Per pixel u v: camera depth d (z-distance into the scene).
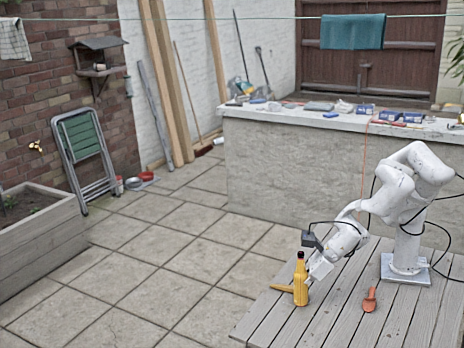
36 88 3.550
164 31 4.509
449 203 2.883
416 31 6.600
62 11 3.640
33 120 3.573
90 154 3.986
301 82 7.816
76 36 3.799
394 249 1.814
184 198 4.185
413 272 1.791
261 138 3.450
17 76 3.400
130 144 4.568
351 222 1.615
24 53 2.929
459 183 2.803
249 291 2.887
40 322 2.717
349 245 1.544
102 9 3.985
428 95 6.785
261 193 3.644
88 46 3.599
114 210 4.028
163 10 4.483
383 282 1.784
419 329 1.541
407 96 6.990
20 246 2.958
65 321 2.712
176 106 4.759
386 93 7.101
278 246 3.354
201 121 5.586
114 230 3.699
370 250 1.995
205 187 4.384
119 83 4.301
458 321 1.566
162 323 2.655
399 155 1.505
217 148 5.389
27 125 3.533
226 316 2.684
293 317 1.626
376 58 7.032
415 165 1.493
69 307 2.830
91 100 4.041
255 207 3.734
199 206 4.016
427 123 2.885
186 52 5.111
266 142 3.438
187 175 4.680
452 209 2.886
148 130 4.770
